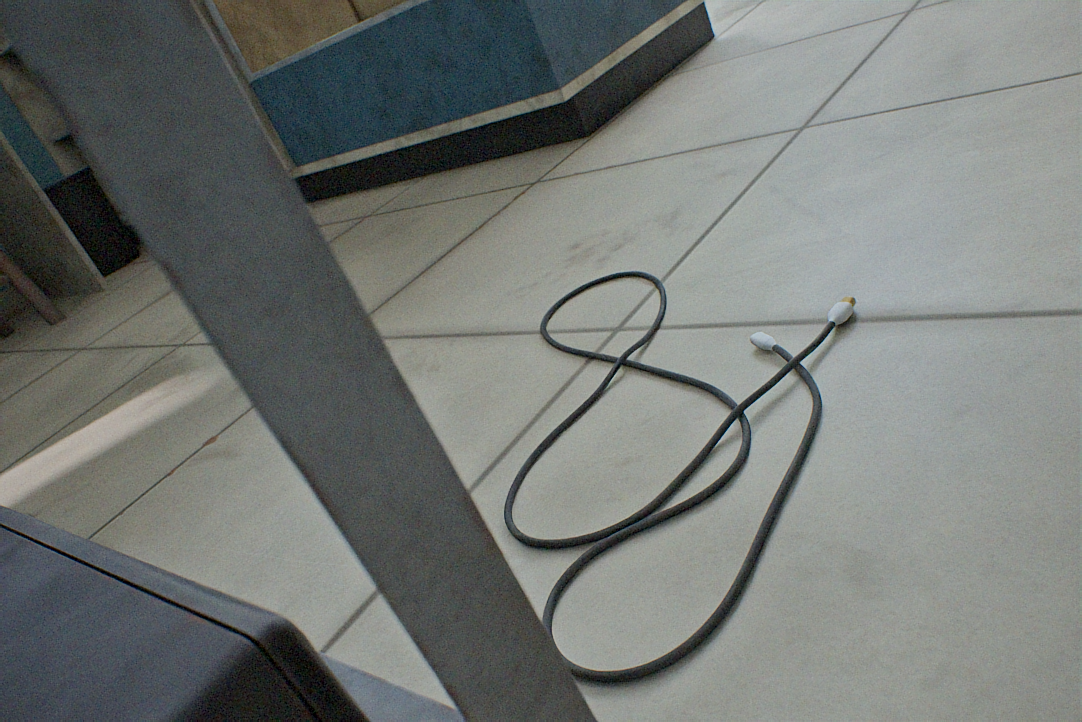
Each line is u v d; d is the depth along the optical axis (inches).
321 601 23.46
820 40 53.87
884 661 14.85
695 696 15.83
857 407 21.11
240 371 6.80
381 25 59.23
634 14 59.40
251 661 9.69
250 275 6.85
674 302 30.35
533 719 9.42
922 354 21.86
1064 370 19.19
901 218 28.72
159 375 50.37
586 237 40.21
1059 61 34.83
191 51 6.45
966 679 13.93
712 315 28.33
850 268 27.22
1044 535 15.68
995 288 23.01
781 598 16.97
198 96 6.50
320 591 23.90
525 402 28.50
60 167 103.14
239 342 6.79
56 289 95.21
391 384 7.90
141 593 11.76
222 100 6.64
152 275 82.68
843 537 17.67
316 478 7.33
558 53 53.61
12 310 100.31
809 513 18.66
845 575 16.81
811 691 14.94
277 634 9.95
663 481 21.73
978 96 35.18
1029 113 31.70
